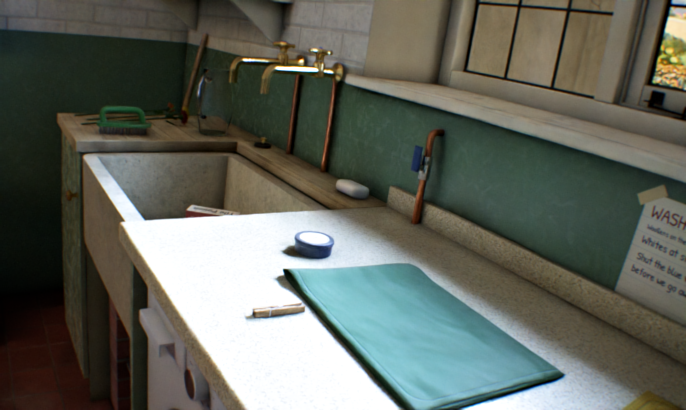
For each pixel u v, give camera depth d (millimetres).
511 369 670
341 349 681
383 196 1334
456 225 1116
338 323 726
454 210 1141
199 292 769
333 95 1458
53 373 1909
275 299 783
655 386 680
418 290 863
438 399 594
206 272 833
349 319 740
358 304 791
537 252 974
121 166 1555
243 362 625
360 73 1382
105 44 2252
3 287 2348
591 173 875
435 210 1164
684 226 751
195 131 1819
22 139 2199
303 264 913
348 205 1271
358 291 831
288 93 1690
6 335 2074
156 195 1639
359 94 1390
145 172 1598
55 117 2243
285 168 1511
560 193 927
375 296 822
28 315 2237
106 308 1731
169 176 1642
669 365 738
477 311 832
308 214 1163
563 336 787
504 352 711
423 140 1207
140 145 1604
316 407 566
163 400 982
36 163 2261
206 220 1045
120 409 1748
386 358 660
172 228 982
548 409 610
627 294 830
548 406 615
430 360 672
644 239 803
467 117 1096
